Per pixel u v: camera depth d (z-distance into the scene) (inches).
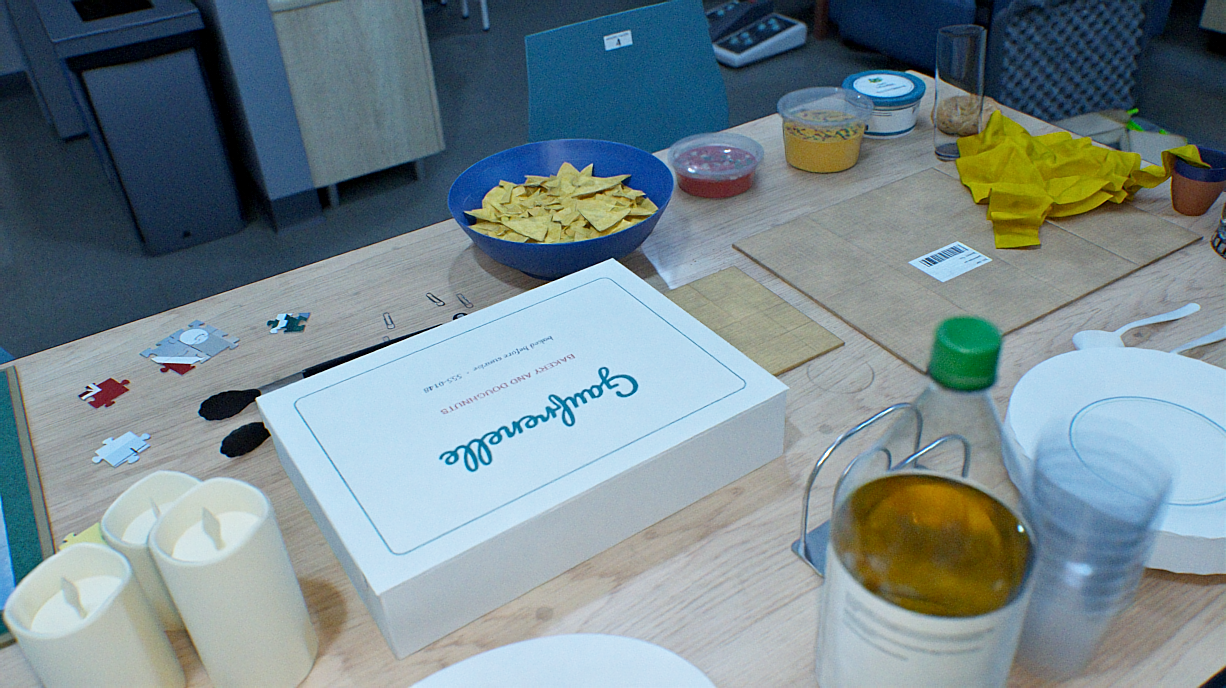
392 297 43.91
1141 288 41.39
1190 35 142.46
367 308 43.31
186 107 101.08
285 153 105.92
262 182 107.60
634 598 29.83
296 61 102.71
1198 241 44.06
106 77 95.89
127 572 25.62
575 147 48.19
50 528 33.52
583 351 35.07
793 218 47.61
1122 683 26.66
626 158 47.36
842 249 44.77
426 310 42.93
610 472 30.07
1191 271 42.20
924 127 54.90
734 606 29.40
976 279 42.25
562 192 45.95
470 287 44.22
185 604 25.37
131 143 99.99
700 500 32.95
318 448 31.67
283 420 32.89
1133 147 98.79
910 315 40.41
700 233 46.94
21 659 29.24
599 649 27.57
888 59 141.28
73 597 25.32
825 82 135.81
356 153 110.84
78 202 118.67
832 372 38.01
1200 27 144.75
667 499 31.94
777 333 39.91
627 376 33.77
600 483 29.76
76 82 95.61
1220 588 28.98
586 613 29.48
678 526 32.07
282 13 99.78
